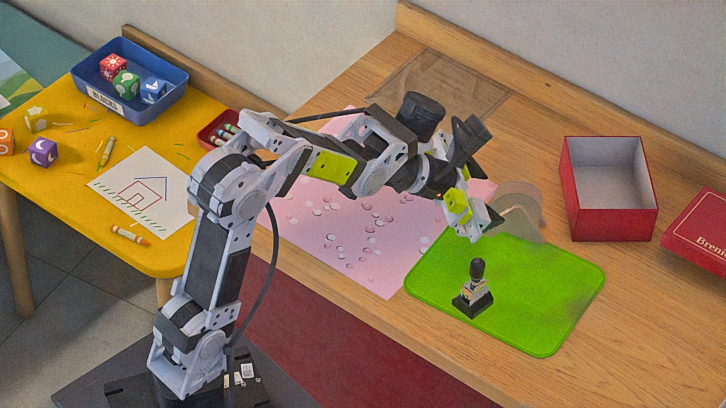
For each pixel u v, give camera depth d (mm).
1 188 3010
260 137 1830
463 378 2121
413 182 2108
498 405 2141
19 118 3008
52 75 3186
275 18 2835
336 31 2746
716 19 2200
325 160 1916
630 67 2355
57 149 2951
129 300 3344
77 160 2932
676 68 2298
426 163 2118
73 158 2936
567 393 2082
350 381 2354
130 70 3120
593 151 2368
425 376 2215
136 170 2919
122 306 3332
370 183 2016
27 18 3315
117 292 3359
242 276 1931
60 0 3260
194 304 1964
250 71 2977
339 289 2197
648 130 2382
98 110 3035
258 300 2007
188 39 3047
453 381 2177
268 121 1892
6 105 3107
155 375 2022
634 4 2279
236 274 1918
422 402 2259
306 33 2803
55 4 3281
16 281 3206
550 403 2069
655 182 2381
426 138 2081
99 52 3095
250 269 2352
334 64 2803
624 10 2298
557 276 2228
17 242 3126
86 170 2914
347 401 2393
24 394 3153
